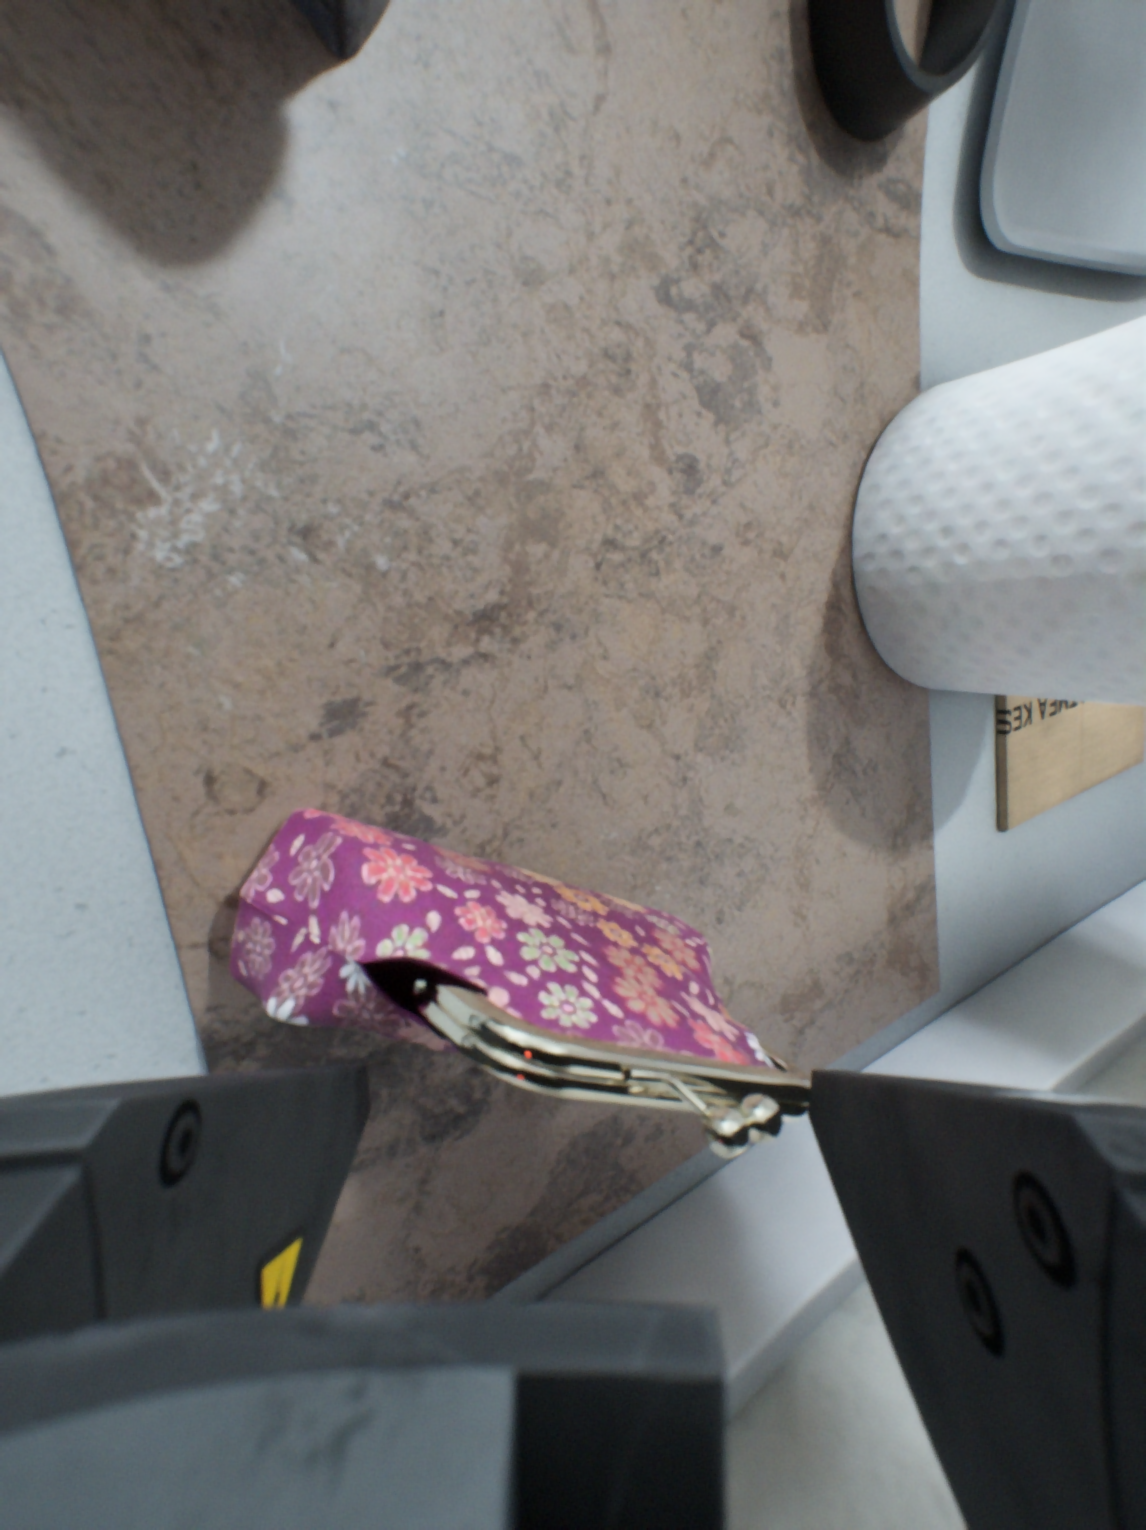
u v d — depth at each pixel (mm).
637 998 155
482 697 208
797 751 278
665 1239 255
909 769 315
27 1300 69
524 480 207
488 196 194
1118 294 355
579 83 204
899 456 266
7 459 151
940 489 250
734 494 248
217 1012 180
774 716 270
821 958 298
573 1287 244
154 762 168
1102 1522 82
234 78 164
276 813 182
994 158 281
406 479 190
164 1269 86
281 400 173
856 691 292
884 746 305
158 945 174
